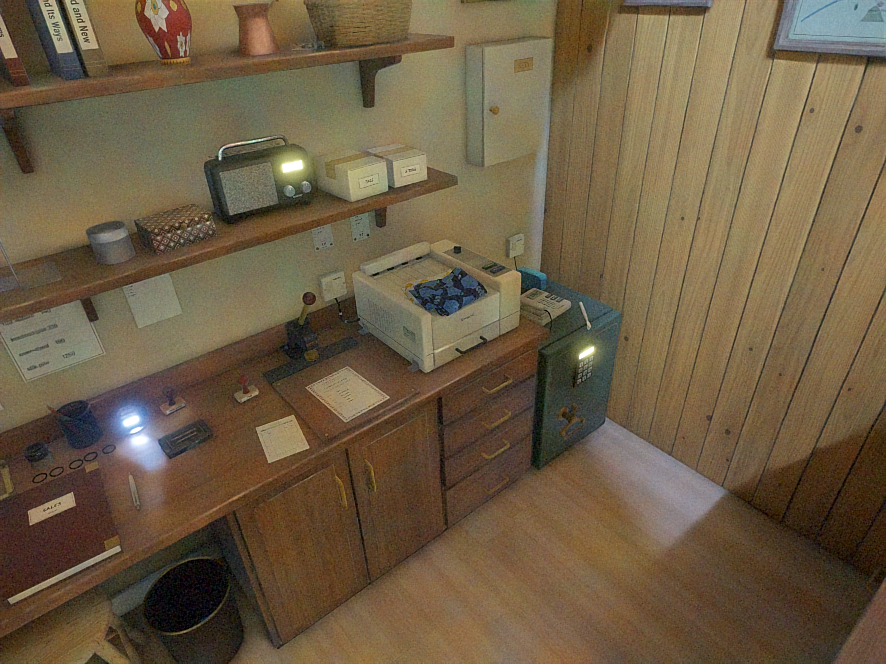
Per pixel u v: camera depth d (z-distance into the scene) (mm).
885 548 1806
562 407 2199
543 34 2023
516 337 1820
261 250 1673
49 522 1229
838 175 1527
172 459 1415
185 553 1955
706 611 1809
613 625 1783
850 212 1538
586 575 1932
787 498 2017
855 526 1857
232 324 1712
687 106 1784
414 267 1908
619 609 1826
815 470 1894
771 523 2079
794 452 1930
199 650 1619
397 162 1611
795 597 1836
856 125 1455
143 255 1303
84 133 1282
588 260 2331
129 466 1401
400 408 1546
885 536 1792
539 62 1937
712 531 2061
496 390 1760
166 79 1124
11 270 1147
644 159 1962
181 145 1420
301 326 1709
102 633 1370
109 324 1486
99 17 1215
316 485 1478
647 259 2105
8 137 1160
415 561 2005
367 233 1889
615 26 1865
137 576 1868
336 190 1587
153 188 1419
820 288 1669
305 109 1584
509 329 1844
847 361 1686
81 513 1246
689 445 2277
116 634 1823
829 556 1956
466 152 2020
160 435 1492
